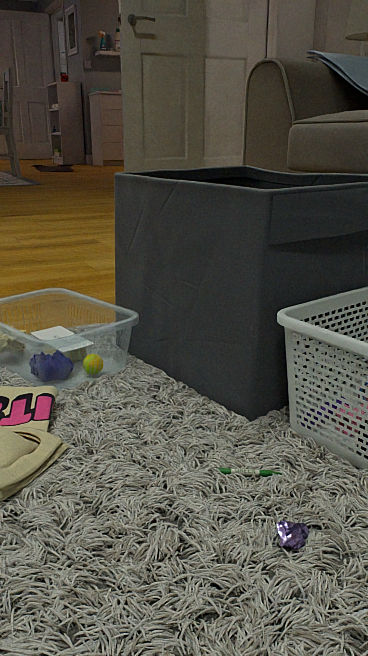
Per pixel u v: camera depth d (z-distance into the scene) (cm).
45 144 854.5
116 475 64.8
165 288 88.4
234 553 53.6
